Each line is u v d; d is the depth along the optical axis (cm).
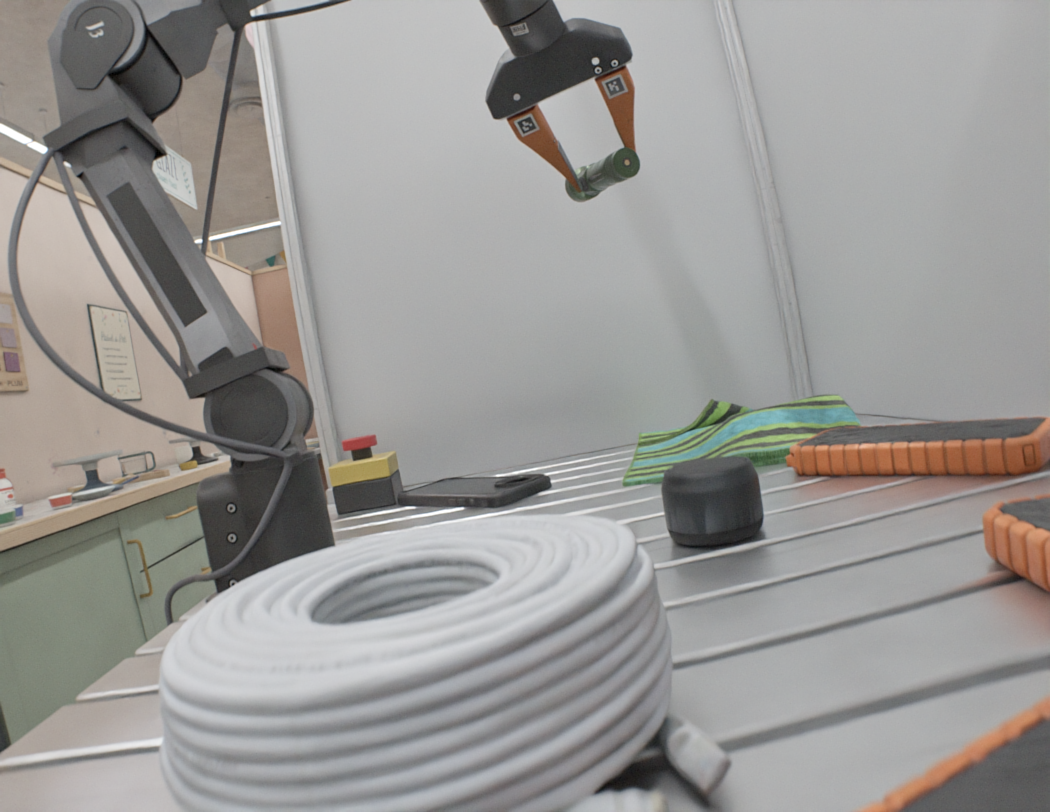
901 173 56.0
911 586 24.7
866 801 13.8
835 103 63.8
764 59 76.4
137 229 41.3
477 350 84.0
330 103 82.2
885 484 40.7
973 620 20.8
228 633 18.1
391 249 83.2
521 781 14.1
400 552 25.7
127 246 41.3
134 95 43.3
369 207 82.9
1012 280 45.5
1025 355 45.6
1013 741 11.7
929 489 37.3
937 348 56.0
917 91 51.3
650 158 83.4
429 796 13.3
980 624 20.4
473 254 83.5
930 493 36.5
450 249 83.4
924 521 31.9
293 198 81.9
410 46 82.1
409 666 13.8
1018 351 46.2
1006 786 10.7
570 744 14.6
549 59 51.5
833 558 29.9
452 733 13.8
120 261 294.1
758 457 55.1
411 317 83.6
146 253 41.4
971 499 33.6
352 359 83.7
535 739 14.3
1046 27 38.6
